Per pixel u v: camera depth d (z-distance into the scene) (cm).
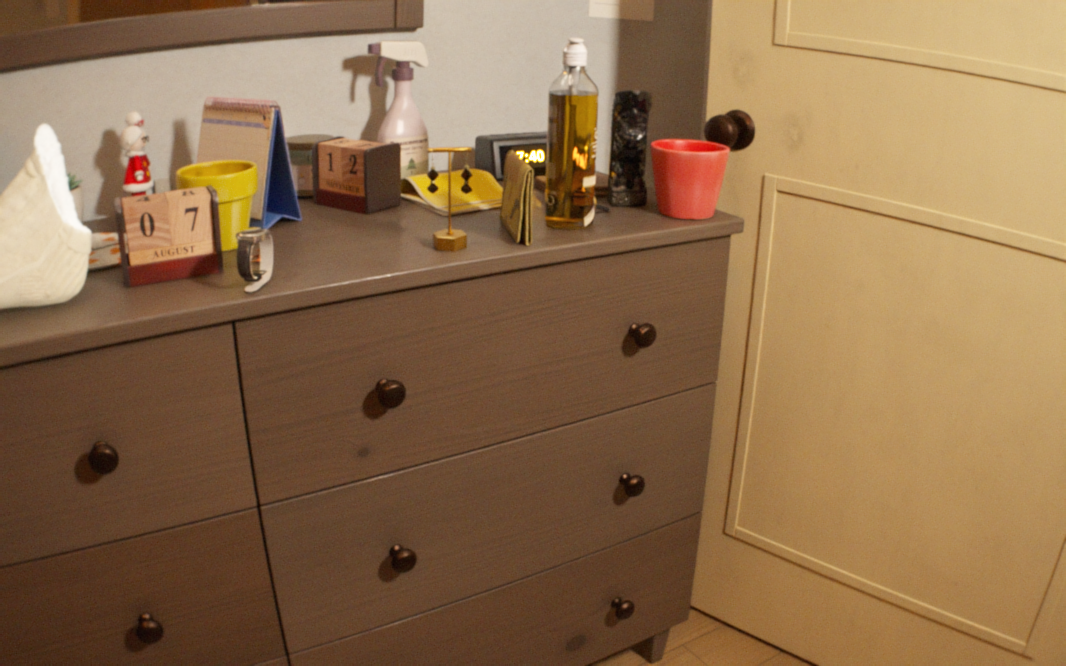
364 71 134.1
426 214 118.4
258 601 98.7
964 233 114.7
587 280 111.8
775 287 137.9
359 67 133.4
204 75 119.5
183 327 82.7
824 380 136.2
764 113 130.9
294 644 103.6
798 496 144.9
